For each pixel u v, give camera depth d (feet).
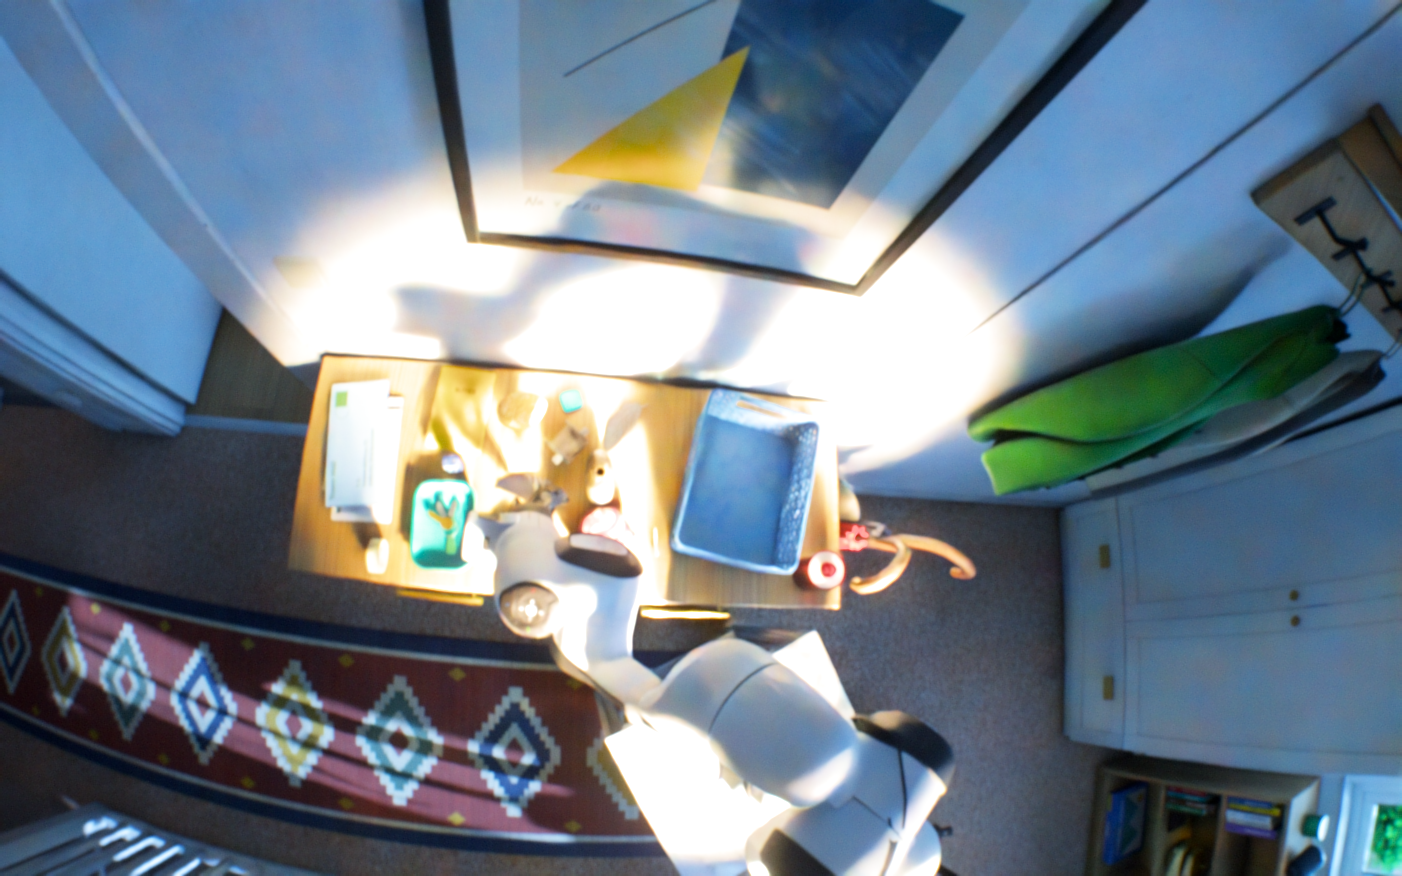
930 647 6.238
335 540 2.788
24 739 3.286
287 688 4.574
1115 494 3.659
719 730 1.537
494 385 3.207
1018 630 6.568
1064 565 6.926
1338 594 3.073
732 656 1.673
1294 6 0.678
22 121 1.717
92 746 3.652
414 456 3.004
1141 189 1.540
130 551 4.376
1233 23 0.823
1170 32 0.935
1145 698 5.122
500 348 3.088
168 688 4.169
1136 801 5.944
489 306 2.626
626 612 2.189
